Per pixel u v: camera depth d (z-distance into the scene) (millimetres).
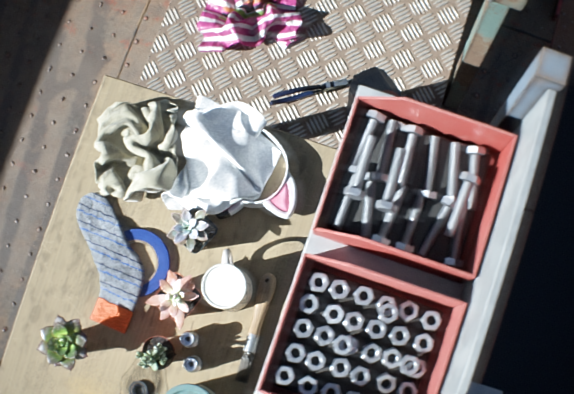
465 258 901
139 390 1498
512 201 760
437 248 884
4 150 2481
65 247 1545
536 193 2468
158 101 1571
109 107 1549
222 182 1490
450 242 884
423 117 880
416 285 904
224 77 2161
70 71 2507
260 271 1518
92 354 1512
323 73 2147
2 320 2403
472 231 905
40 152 2473
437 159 898
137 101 1580
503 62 2433
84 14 2533
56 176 2459
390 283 852
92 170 1565
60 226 1552
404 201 894
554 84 731
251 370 1492
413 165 899
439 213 885
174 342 1507
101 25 2523
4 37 2539
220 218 1514
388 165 901
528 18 2449
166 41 2185
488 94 2421
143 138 1513
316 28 2167
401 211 892
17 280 2418
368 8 2167
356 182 872
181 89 2162
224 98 2152
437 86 2125
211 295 1410
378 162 898
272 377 894
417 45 2144
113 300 1512
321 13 2172
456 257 874
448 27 2147
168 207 1532
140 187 1481
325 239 917
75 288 1533
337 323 882
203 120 1523
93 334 1518
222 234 1532
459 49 2446
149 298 1522
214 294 1410
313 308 874
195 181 1528
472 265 840
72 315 1525
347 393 859
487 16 1632
